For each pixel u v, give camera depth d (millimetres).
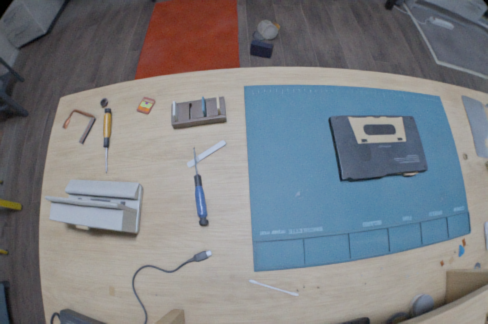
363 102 417
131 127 408
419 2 1493
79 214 311
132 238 361
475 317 157
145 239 361
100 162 393
